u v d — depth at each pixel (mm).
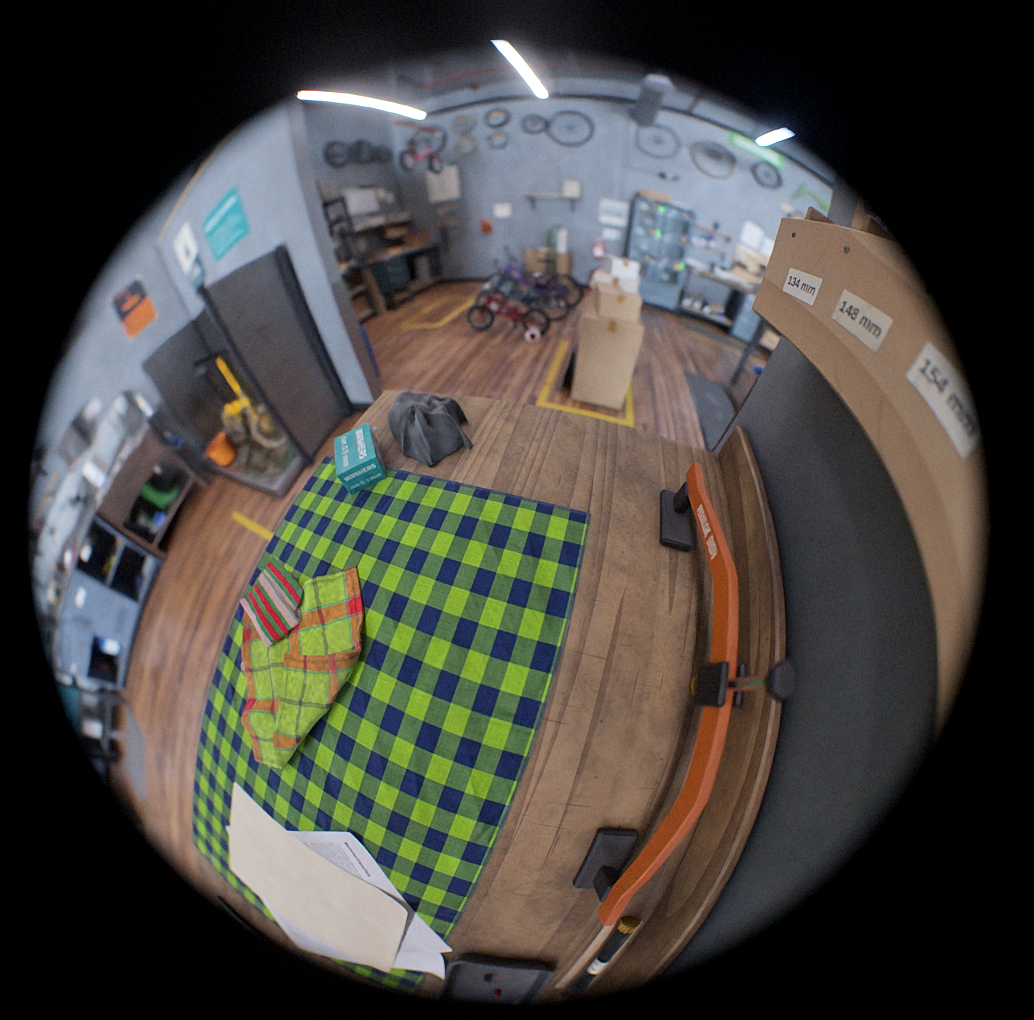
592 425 407
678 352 2332
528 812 168
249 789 139
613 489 344
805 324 95
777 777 99
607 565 293
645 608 267
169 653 856
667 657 238
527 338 2277
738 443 312
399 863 127
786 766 97
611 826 152
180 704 701
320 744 193
